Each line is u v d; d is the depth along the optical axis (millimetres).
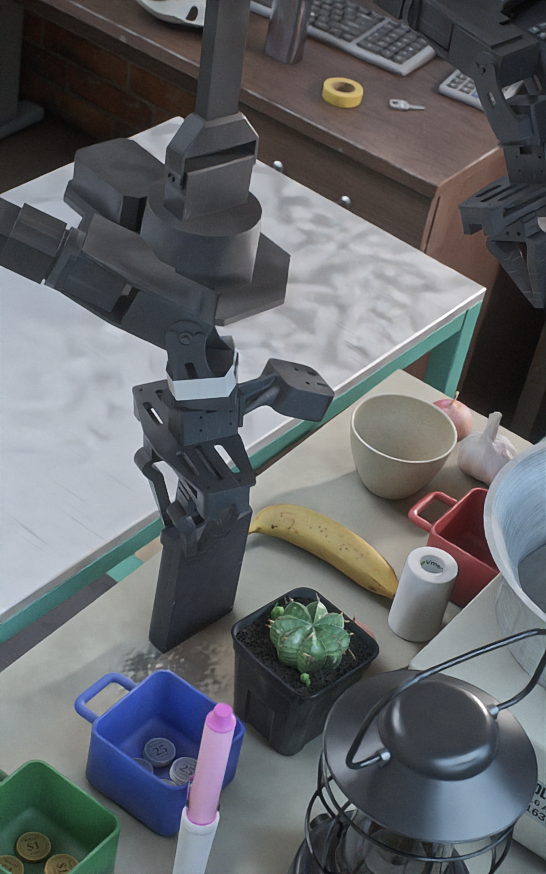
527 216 1334
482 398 3022
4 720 1249
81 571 1418
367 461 1475
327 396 1220
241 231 1689
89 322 1663
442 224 2413
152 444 1200
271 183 1930
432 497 1457
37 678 1286
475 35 1305
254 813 1219
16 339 1623
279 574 1420
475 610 1248
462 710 1010
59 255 1111
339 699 1047
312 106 2419
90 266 1118
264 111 2425
